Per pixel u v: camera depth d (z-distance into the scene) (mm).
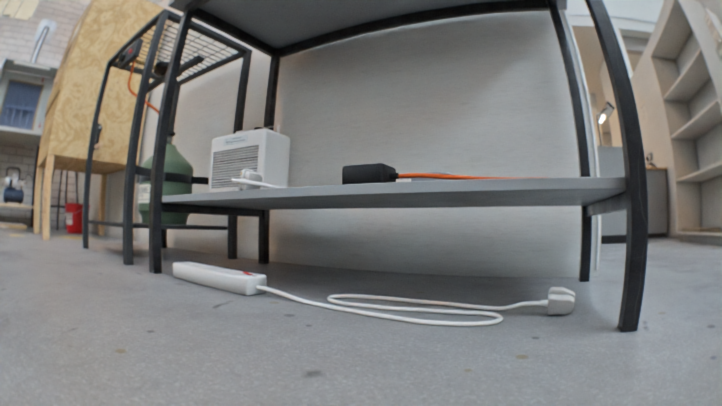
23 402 94
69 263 748
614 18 3241
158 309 481
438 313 563
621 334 329
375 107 1169
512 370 298
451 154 1039
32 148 2222
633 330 325
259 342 396
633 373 214
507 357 336
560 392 228
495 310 555
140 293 569
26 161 2156
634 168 343
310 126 1292
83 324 324
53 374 169
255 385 273
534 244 907
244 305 584
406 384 290
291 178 1318
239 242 1436
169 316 454
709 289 376
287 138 1020
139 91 932
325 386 285
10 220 1950
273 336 425
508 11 881
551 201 636
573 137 860
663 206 2417
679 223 1730
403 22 1036
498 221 962
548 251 885
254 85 1459
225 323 461
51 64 2255
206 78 1654
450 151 1041
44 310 315
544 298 616
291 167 1322
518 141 942
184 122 1716
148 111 1975
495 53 977
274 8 987
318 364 339
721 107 837
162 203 864
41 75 2004
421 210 1075
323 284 854
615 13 3218
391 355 370
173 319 442
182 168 1209
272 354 358
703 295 358
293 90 1346
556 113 886
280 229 1330
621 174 2075
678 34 1294
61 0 2034
